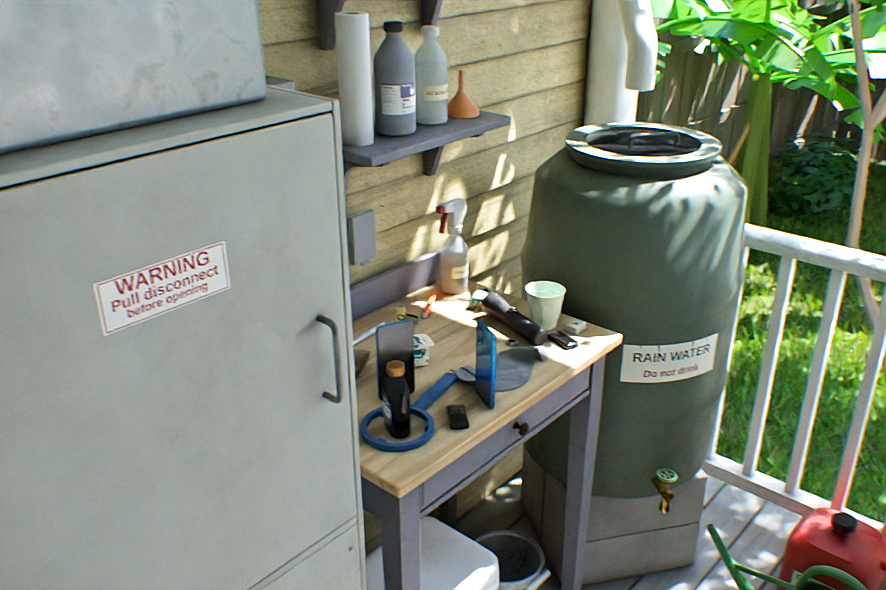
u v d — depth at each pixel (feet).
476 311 6.487
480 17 6.638
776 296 7.544
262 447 3.619
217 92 3.184
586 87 8.016
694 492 7.510
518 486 8.990
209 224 3.084
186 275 3.069
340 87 5.316
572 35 7.621
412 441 4.875
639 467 6.930
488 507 8.683
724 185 6.262
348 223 6.157
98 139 2.844
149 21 2.900
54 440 2.857
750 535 8.291
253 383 3.473
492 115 6.189
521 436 5.635
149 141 2.822
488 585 6.399
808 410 7.700
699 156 6.224
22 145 2.700
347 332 3.831
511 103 7.265
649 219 6.026
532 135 7.646
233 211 3.148
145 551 3.295
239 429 3.487
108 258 2.816
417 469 4.700
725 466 8.520
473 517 8.544
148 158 2.823
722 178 6.295
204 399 3.301
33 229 2.596
